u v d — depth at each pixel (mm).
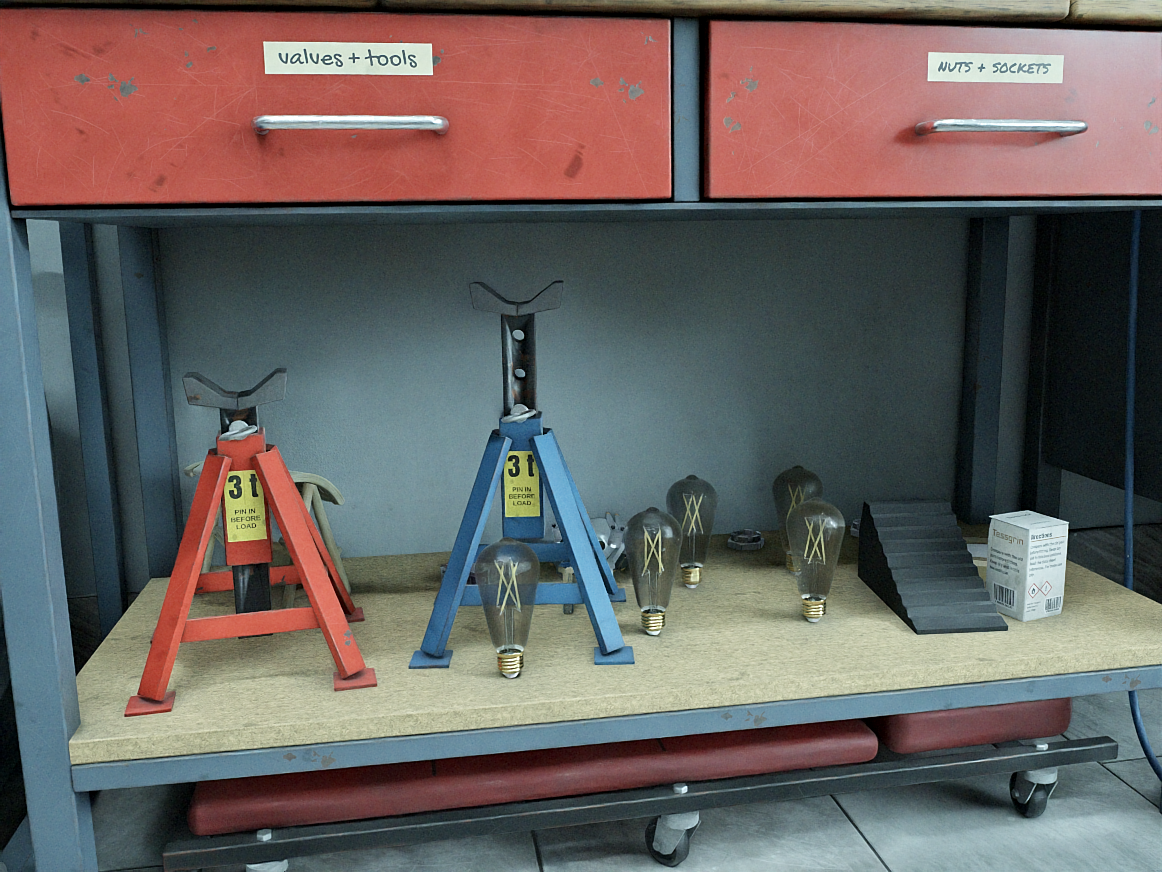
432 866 1075
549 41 853
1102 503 1624
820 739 1127
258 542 1032
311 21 819
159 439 1307
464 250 1391
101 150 809
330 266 1365
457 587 1054
